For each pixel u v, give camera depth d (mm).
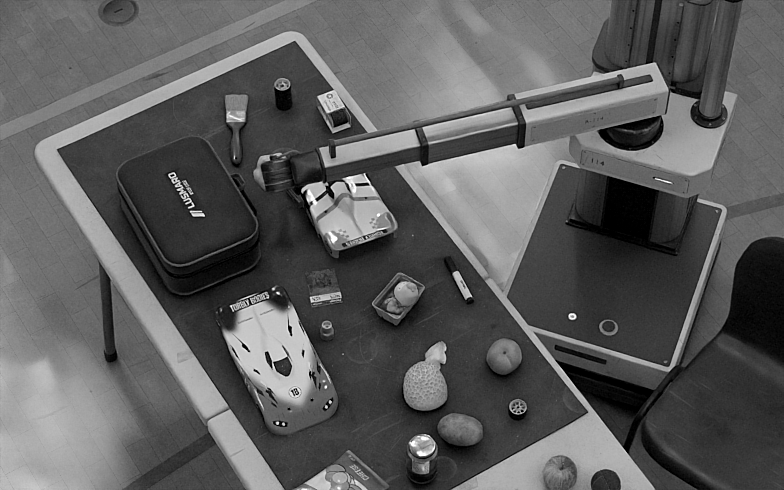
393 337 4821
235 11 6417
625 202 5481
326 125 5193
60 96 6214
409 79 6258
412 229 5004
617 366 5410
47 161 5128
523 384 4746
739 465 4954
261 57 5324
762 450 4983
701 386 5088
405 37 6357
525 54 6318
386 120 6164
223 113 5215
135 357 5670
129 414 5564
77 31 6367
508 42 6346
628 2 4918
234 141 5143
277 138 5168
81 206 5047
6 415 5561
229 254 4832
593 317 5448
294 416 4664
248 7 6427
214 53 6316
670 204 5434
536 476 4610
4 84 6241
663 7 4890
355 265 4941
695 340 5708
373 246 4974
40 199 5987
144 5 6431
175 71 6274
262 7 6428
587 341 5404
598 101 4859
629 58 5062
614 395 5532
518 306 5468
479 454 4638
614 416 5564
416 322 4846
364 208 4980
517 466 4624
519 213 5962
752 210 5970
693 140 4991
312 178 4773
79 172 5103
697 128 5013
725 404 5063
